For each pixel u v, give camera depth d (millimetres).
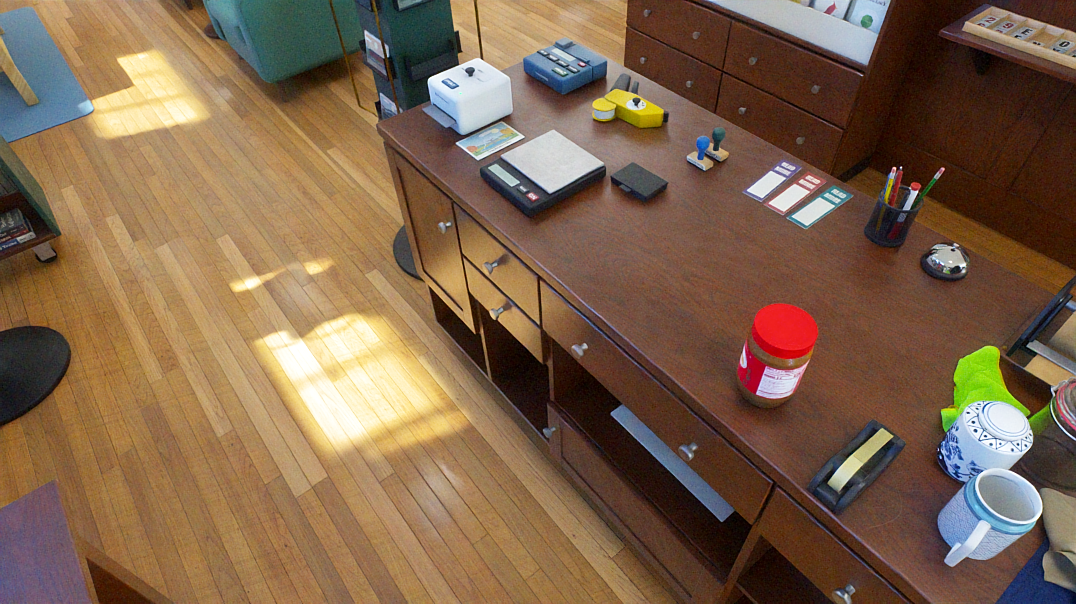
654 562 1685
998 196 2600
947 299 1241
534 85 1838
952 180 2716
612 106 1682
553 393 1728
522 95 1806
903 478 1004
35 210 2793
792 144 2855
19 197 2728
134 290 2674
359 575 1856
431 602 1797
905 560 922
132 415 2260
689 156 1550
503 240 1441
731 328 1218
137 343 2480
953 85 2542
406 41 1987
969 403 1054
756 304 1255
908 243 1347
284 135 3395
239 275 2705
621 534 1901
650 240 1389
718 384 1136
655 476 1586
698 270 1323
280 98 3649
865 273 1296
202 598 1833
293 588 1840
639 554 1859
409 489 2026
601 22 4092
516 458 2081
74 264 2797
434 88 1659
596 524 1925
